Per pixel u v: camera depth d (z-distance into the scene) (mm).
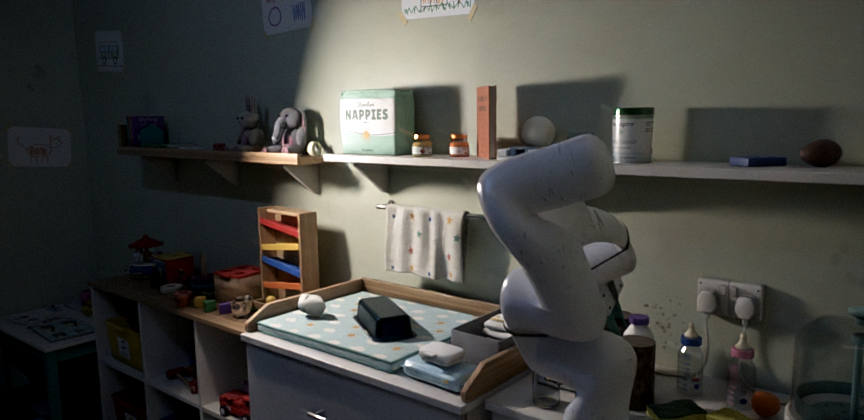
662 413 1386
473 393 1516
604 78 1739
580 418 944
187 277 2978
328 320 2026
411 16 2128
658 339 1735
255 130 2572
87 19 3543
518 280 947
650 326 1744
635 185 1721
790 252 1509
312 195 2558
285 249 2422
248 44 2690
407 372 1646
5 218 3474
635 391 1448
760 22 1490
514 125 1933
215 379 2586
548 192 835
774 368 1563
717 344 1640
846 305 1452
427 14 2086
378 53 2242
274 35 2579
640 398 1449
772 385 1570
